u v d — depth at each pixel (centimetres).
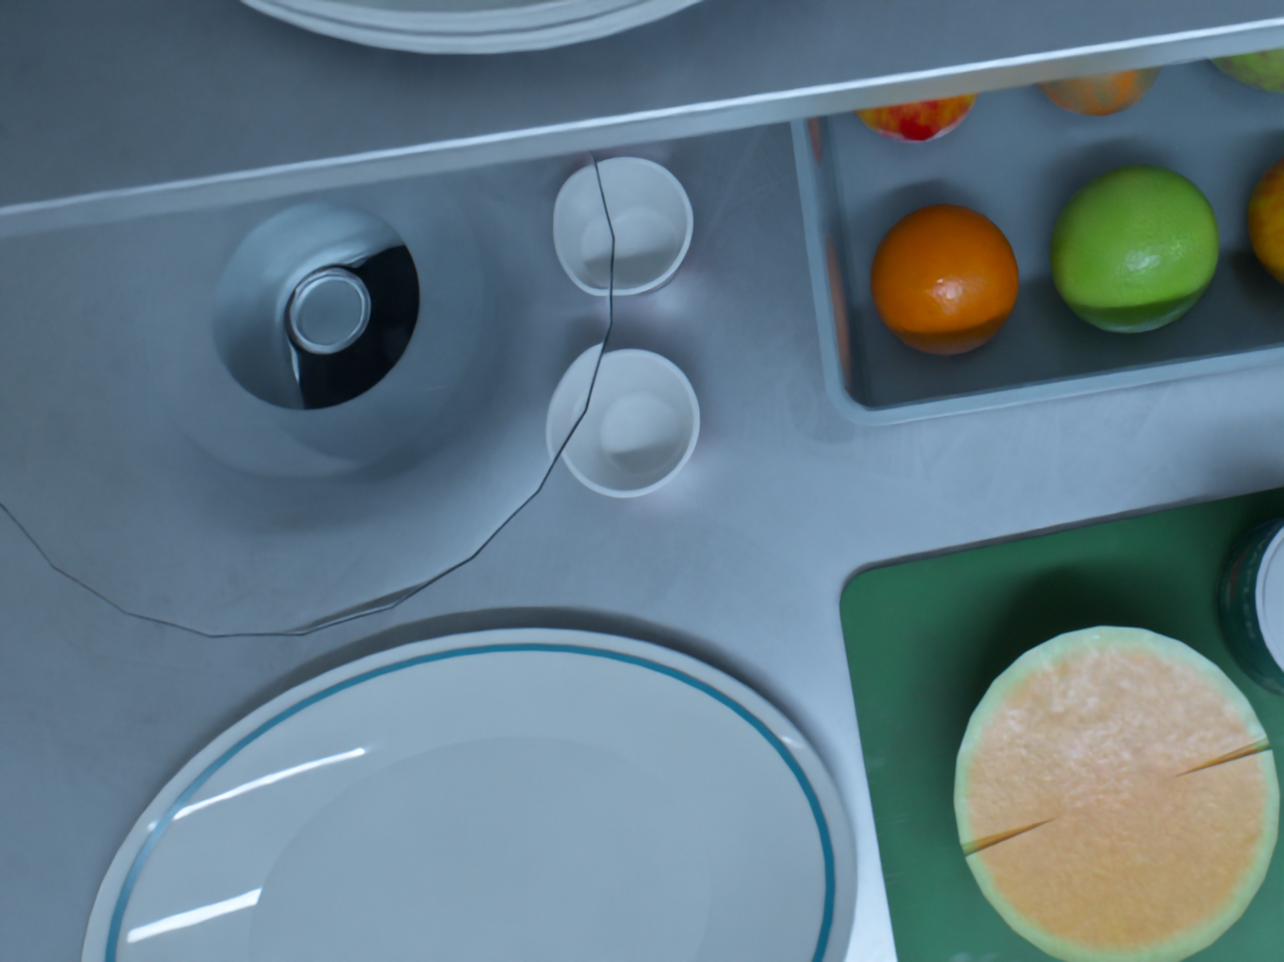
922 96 48.0
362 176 46.9
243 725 87.4
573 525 92.9
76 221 46.7
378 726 88.6
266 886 87.0
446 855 87.5
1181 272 89.7
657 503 93.3
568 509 93.2
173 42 46.6
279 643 91.0
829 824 86.3
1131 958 80.6
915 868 86.9
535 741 89.1
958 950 85.8
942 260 89.8
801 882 86.0
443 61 46.5
